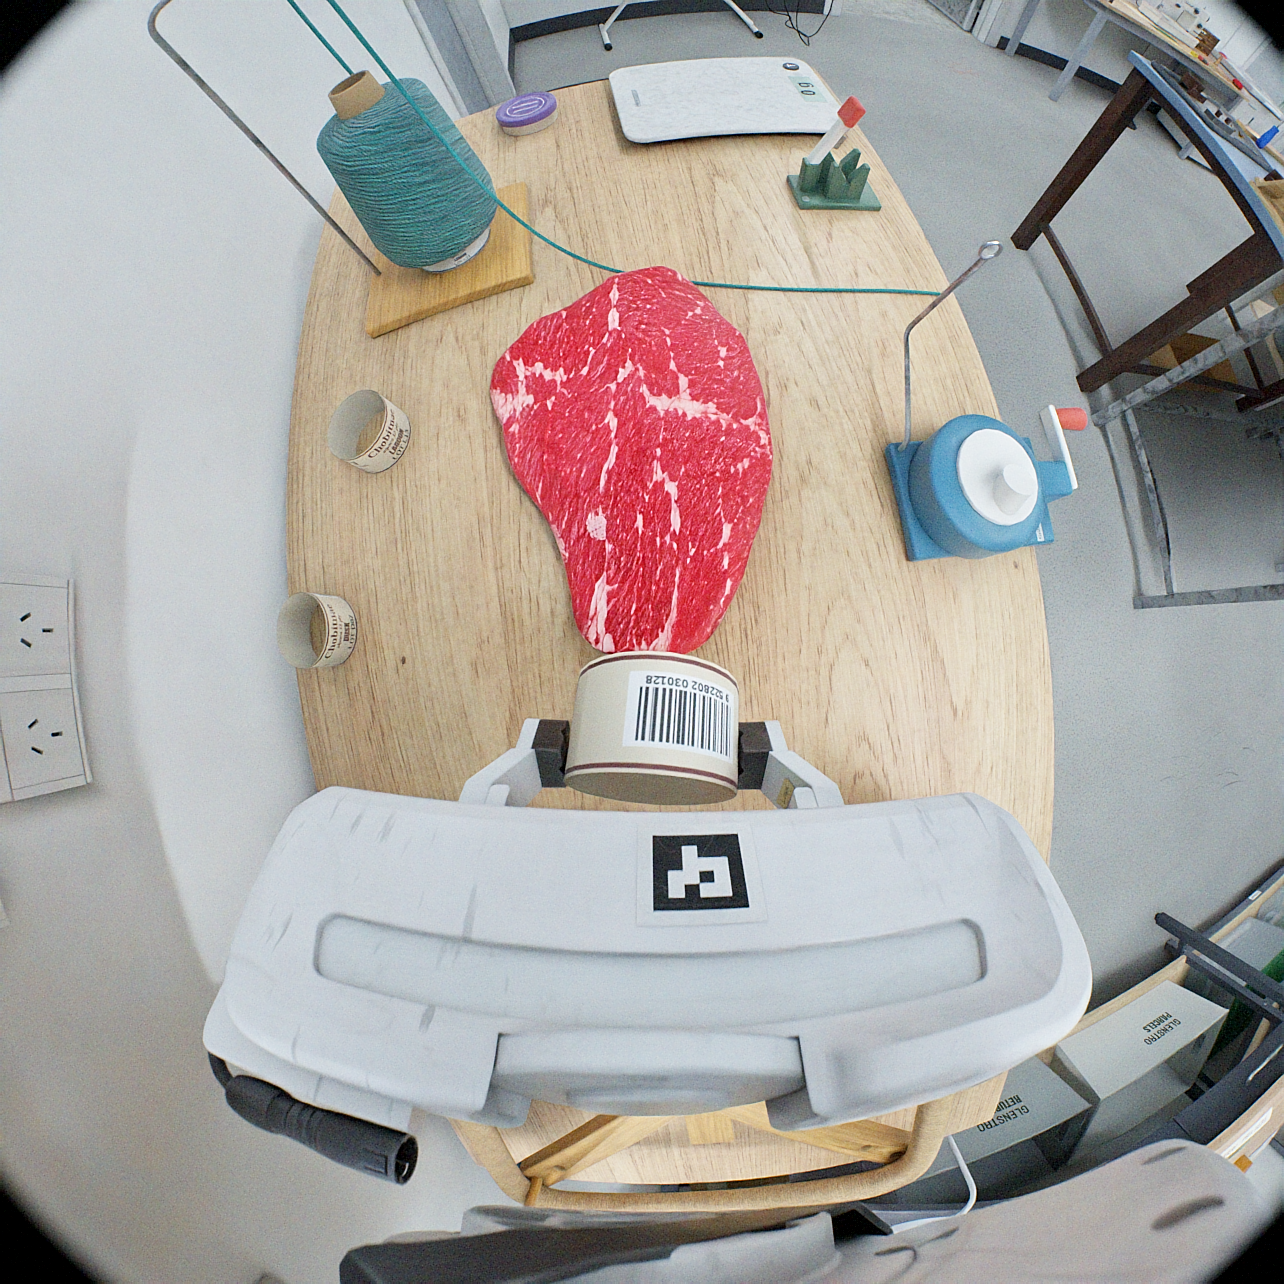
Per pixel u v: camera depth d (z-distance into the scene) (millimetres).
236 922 222
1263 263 275
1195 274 943
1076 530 1050
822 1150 282
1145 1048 608
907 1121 276
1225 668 971
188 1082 124
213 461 265
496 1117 64
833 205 285
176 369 216
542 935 83
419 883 90
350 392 325
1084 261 1024
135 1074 95
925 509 260
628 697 135
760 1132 289
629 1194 235
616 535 285
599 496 288
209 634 259
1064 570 1055
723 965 80
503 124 301
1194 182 883
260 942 69
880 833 103
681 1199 225
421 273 306
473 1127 227
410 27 410
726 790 155
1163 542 869
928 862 94
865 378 290
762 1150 288
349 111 144
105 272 130
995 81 1025
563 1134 304
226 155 193
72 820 128
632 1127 238
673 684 136
